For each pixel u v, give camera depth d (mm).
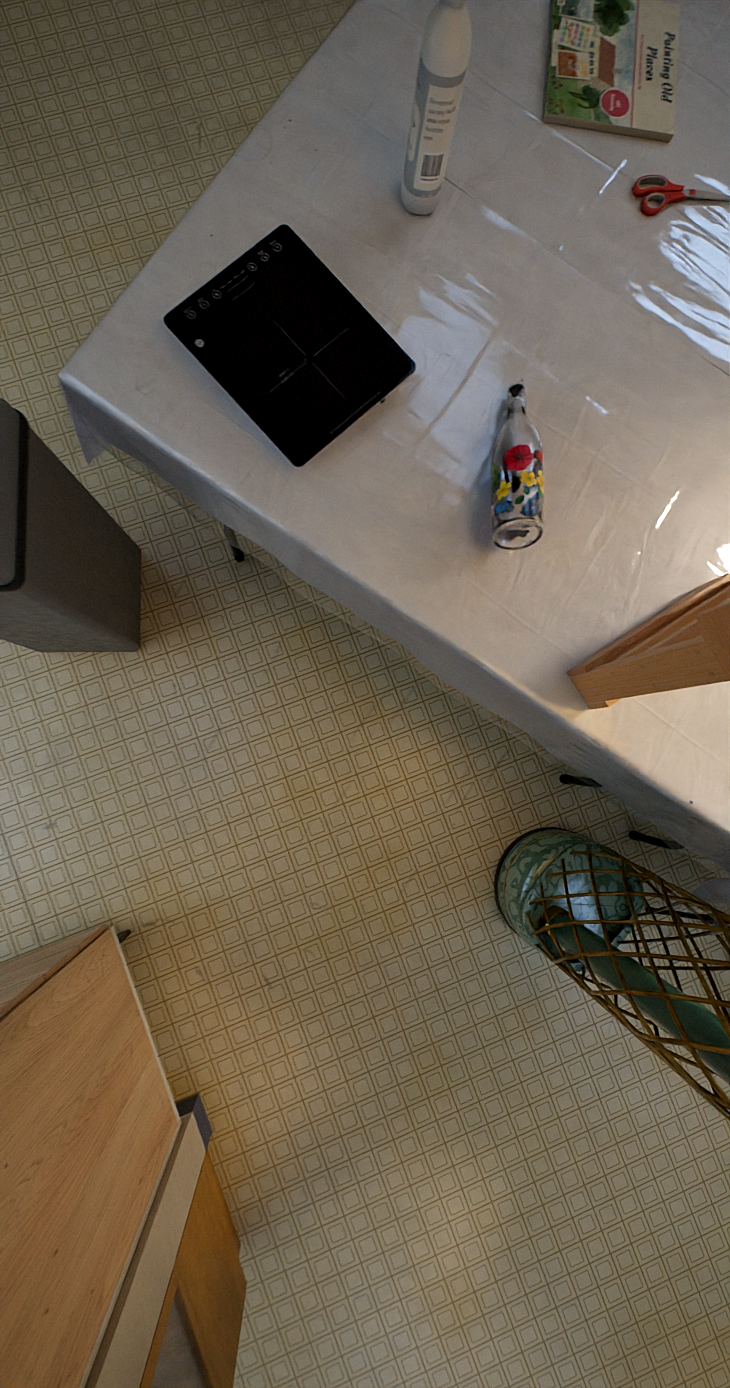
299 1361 1385
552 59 860
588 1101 1480
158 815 1465
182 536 1527
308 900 1473
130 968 1431
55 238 1569
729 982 1529
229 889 1462
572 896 1175
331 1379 1387
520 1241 1441
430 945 1485
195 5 1652
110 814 1457
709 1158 1489
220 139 1624
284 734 1503
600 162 867
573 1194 1459
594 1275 1447
